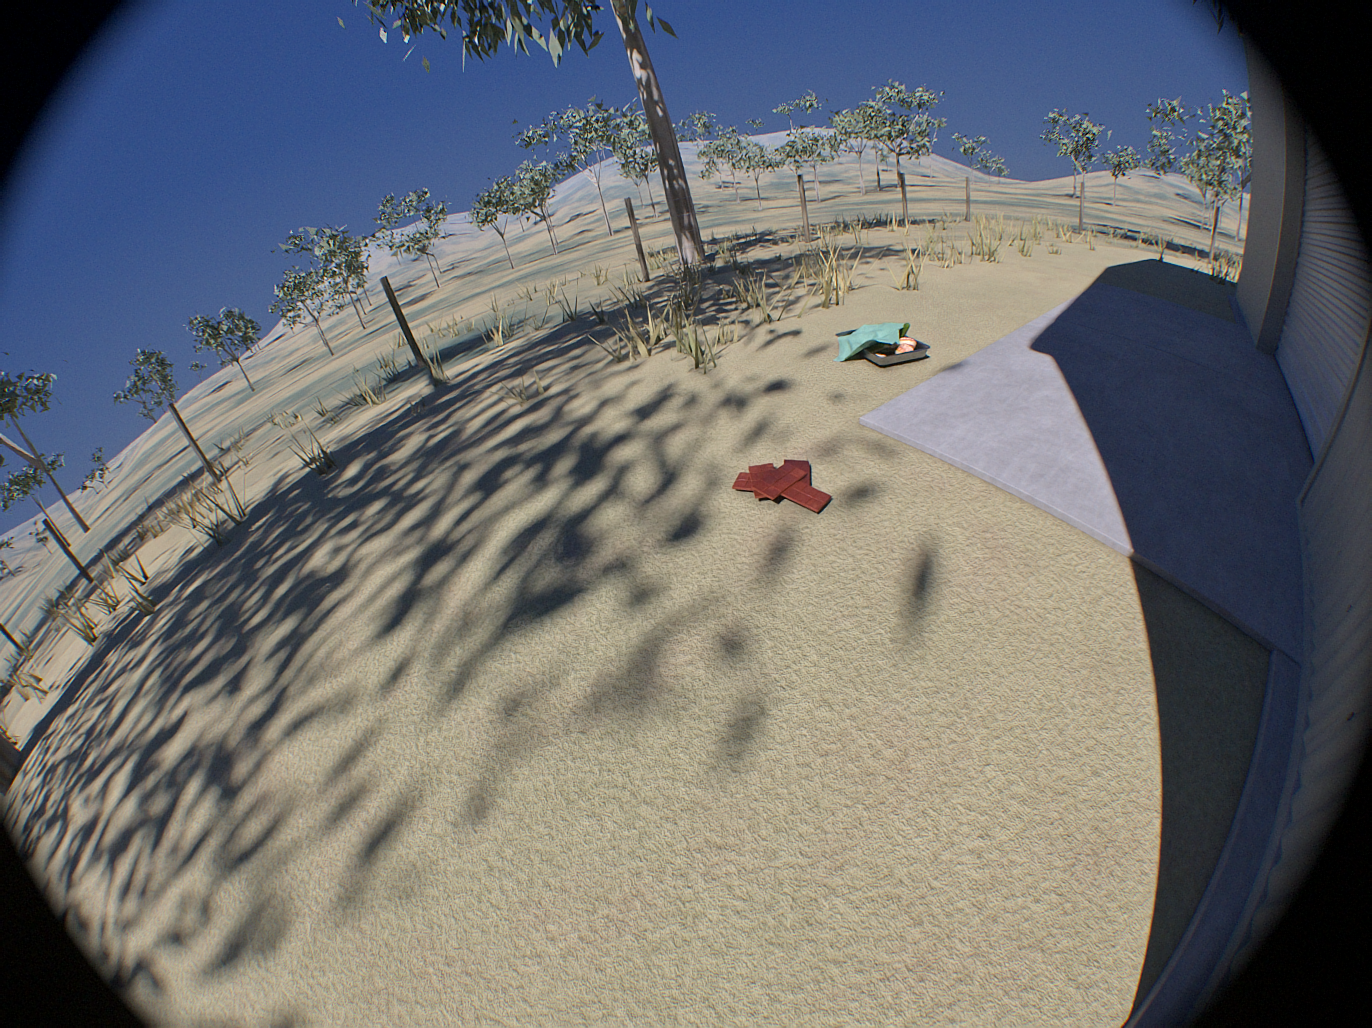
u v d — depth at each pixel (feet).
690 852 1.724
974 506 3.115
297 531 5.820
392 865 1.749
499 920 1.510
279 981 0.983
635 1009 1.124
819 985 1.088
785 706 2.271
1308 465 1.684
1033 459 3.256
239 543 6.247
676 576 3.317
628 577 3.422
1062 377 4.315
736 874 1.593
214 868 1.507
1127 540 2.249
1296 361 2.362
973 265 11.148
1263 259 3.410
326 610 3.894
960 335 6.187
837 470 3.940
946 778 1.674
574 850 1.810
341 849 1.809
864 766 1.869
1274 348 3.348
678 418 5.574
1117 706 1.537
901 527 3.157
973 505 3.127
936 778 1.694
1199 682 1.334
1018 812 1.394
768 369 6.334
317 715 2.737
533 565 3.798
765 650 2.610
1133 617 1.872
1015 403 4.062
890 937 1.173
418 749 2.423
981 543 2.800
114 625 5.058
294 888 1.535
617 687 2.620
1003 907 1.083
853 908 1.331
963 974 0.920
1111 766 1.324
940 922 1.148
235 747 2.472
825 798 1.795
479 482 5.426
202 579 5.461
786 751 2.054
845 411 4.816
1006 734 1.725
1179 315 5.566
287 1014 0.818
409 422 8.925
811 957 1.200
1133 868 0.890
